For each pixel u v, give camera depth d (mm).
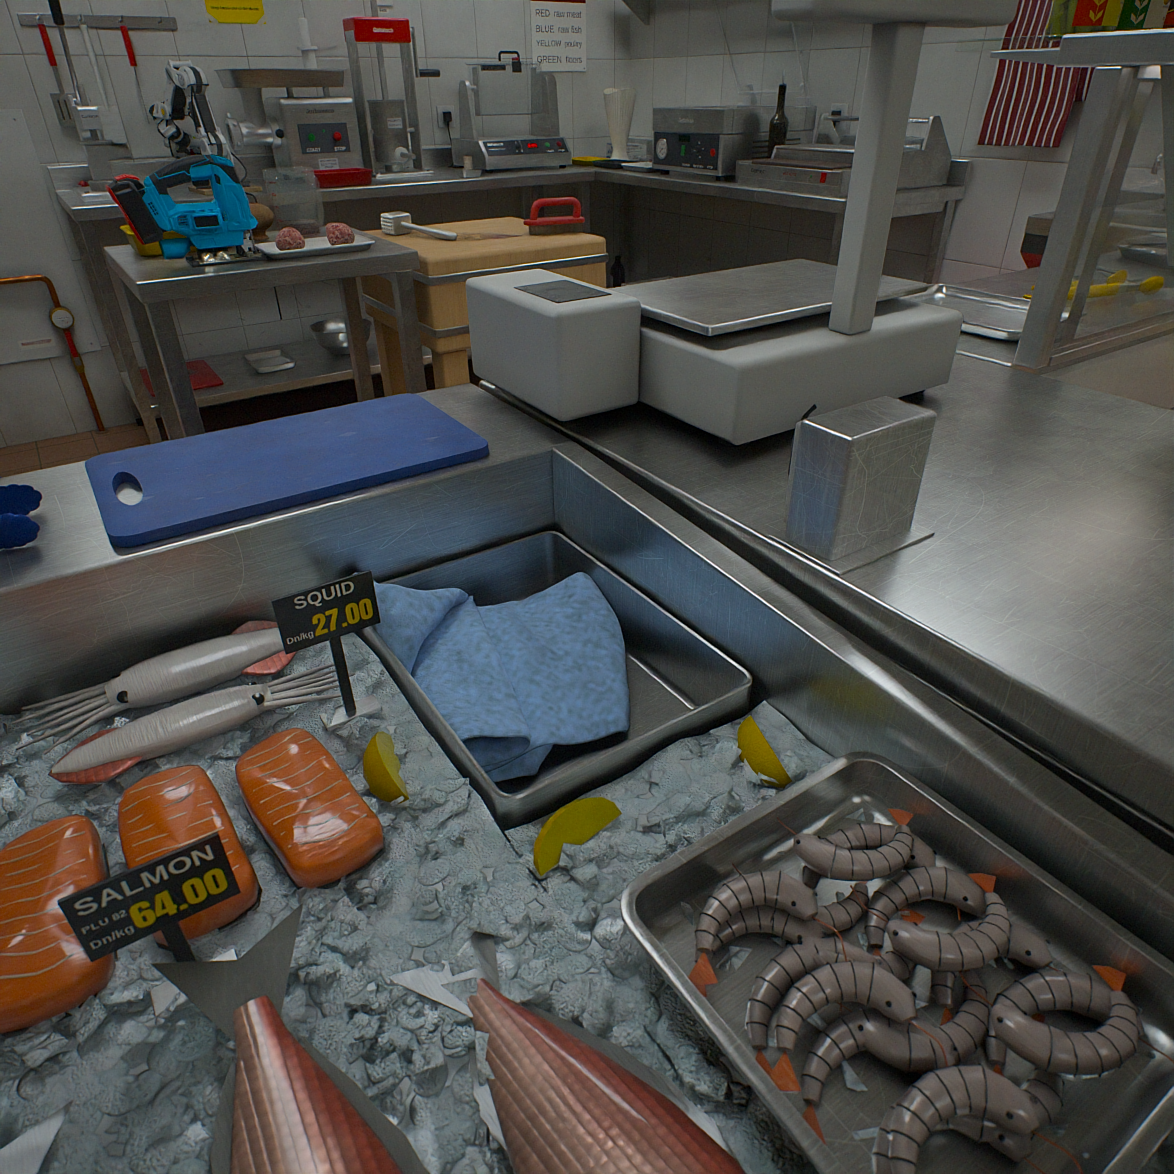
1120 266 1550
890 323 840
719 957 437
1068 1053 363
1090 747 456
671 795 540
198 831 487
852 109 3036
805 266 994
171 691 620
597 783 564
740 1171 330
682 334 811
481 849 514
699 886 468
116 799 541
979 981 418
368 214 3589
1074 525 649
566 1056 383
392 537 744
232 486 703
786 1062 374
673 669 721
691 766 568
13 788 551
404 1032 407
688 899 464
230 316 3458
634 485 741
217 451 772
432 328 1903
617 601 769
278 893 483
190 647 648
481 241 2001
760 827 485
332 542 712
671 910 458
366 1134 346
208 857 396
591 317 783
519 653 695
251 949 405
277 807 504
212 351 3479
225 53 3048
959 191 2761
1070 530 642
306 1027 410
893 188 741
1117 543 623
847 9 613
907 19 654
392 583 755
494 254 1890
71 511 689
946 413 871
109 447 3194
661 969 400
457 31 3462
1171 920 405
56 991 407
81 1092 394
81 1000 417
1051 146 2430
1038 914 446
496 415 880
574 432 836
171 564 641
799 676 589
